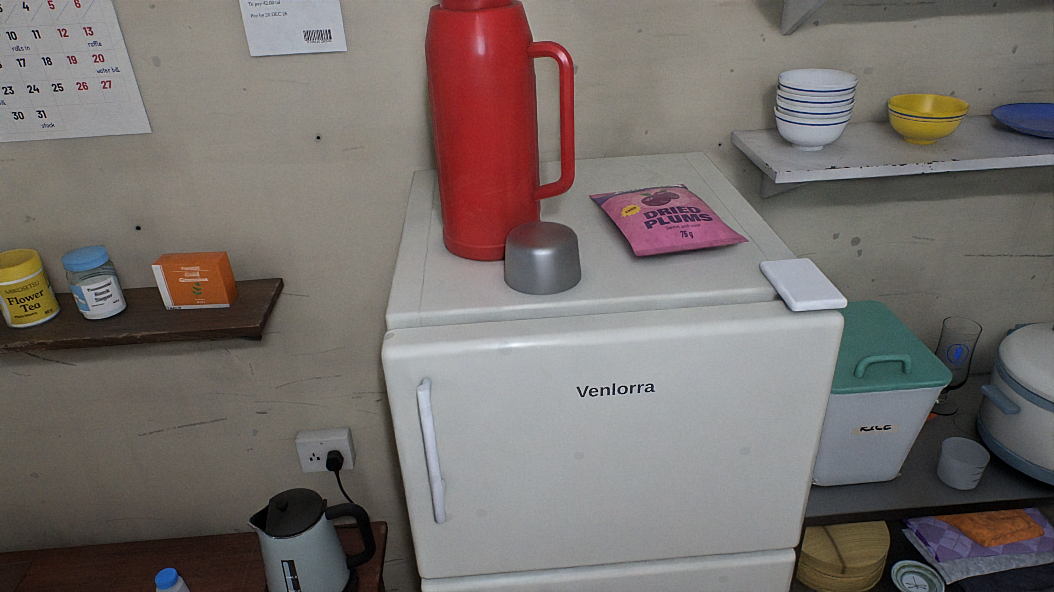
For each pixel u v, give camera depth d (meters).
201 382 1.420
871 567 1.402
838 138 1.177
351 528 1.577
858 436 1.196
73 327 1.193
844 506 1.228
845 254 1.375
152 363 1.391
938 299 1.440
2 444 1.462
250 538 1.565
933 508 1.224
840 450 1.213
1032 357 1.221
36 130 1.156
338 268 1.318
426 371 0.748
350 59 1.139
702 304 0.806
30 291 1.179
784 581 0.952
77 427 1.454
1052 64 1.219
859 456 1.226
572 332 0.749
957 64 1.208
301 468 1.502
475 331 0.758
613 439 0.811
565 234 0.817
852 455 1.223
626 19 1.137
